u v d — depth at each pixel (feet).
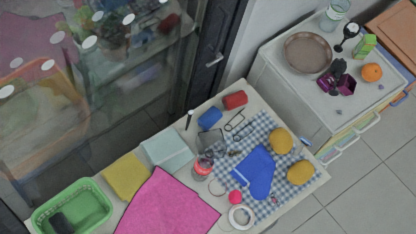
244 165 5.561
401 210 8.041
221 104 5.851
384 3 8.665
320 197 8.099
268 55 6.048
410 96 8.808
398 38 7.354
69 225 5.160
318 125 5.867
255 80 6.555
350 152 8.397
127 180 5.421
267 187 5.471
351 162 8.332
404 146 8.454
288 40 6.063
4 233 7.013
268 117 5.796
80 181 5.186
